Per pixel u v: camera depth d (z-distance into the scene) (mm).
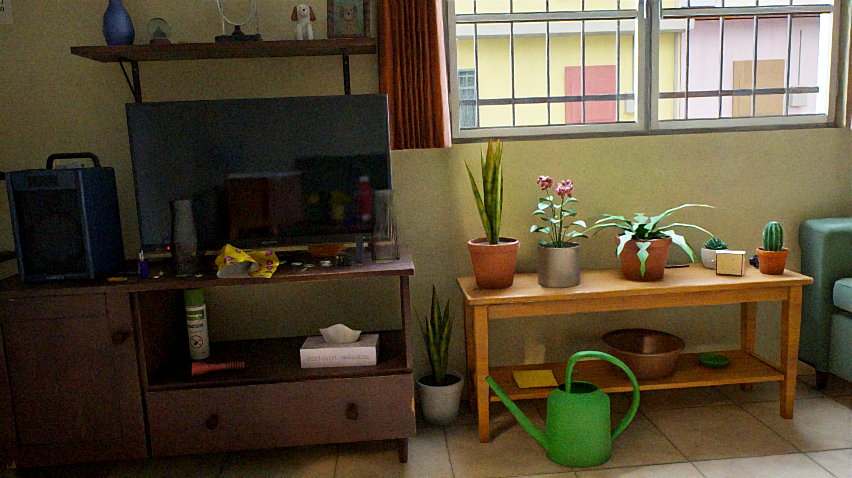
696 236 2185
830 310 2049
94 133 1975
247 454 1878
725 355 2124
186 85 1977
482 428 1877
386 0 1897
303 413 1710
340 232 1820
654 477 1660
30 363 1638
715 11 2106
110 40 1814
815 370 2172
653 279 1923
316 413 1713
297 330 2119
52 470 1831
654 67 2114
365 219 1820
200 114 1741
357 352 1763
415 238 2106
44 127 1961
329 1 1874
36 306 1612
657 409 2064
